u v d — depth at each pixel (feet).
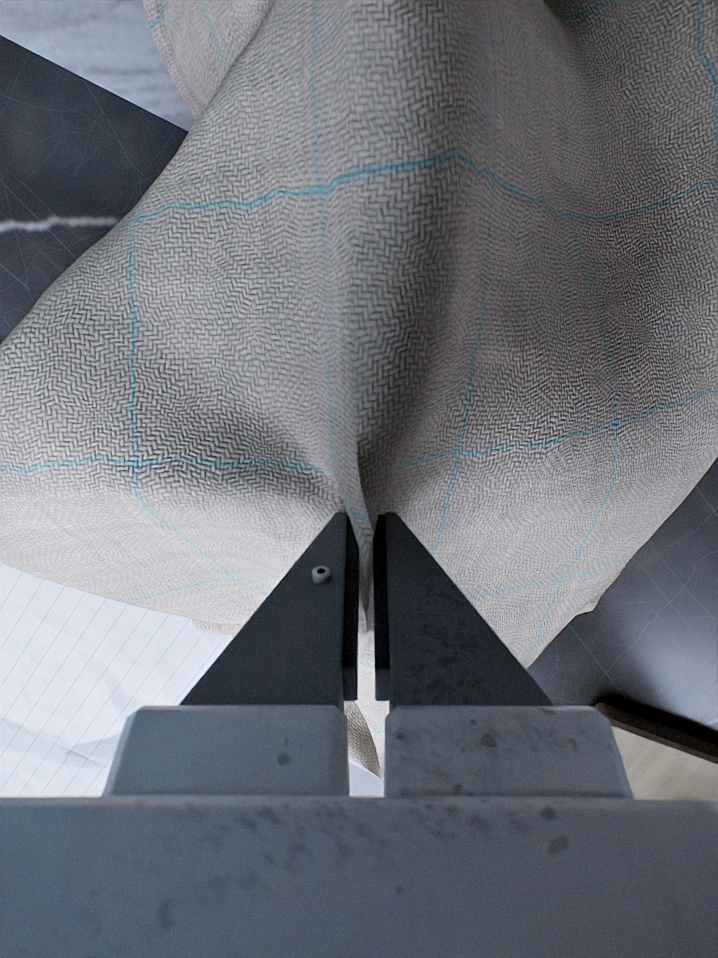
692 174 0.486
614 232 0.481
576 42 0.471
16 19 0.495
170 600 0.509
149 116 0.522
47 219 0.551
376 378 0.289
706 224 0.491
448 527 0.412
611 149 0.482
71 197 0.545
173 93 0.514
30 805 0.172
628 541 0.536
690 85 0.472
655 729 0.746
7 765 0.787
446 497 0.390
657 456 0.491
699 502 0.657
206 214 0.369
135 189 0.542
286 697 0.255
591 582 0.558
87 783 0.799
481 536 0.441
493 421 0.383
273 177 0.344
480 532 0.436
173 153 0.532
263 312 0.360
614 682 0.745
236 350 0.371
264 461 0.364
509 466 0.402
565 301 0.419
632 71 0.480
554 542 0.488
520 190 0.371
